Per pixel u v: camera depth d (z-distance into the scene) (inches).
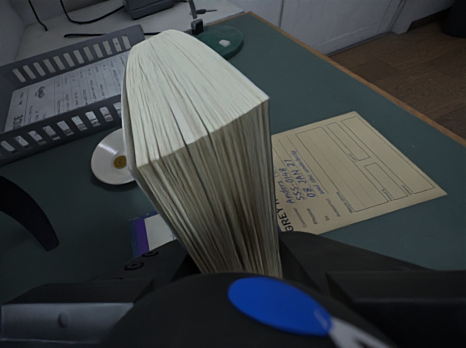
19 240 12.05
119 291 2.16
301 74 17.07
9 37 28.47
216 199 2.94
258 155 2.80
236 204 3.17
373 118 13.50
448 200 10.06
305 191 11.25
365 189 10.85
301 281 3.06
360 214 10.19
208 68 3.38
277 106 15.35
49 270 10.82
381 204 10.32
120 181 12.48
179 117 2.65
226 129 2.35
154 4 28.31
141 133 2.64
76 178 14.11
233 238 3.61
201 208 2.91
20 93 20.48
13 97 20.23
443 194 10.18
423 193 10.34
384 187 10.77
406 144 12.10
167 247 4.49
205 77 3.19
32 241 11.90
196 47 4.18
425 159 11.41
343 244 3.56
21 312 2.10
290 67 17.81
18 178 14.86
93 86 19.33
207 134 2.53
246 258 4.20
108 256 10.81
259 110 2.44
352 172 11.49
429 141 12.00
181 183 2.54
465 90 50.26
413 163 11.38
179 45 4.55
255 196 3.24
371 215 10.09
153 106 3.03
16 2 32.88
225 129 2.34
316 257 3.14
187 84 3.20
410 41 64.13
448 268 8.58
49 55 20.80
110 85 19.02
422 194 10.31
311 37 59.46
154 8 28.58
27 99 19.65
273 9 47.69
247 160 2.75
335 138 12.93
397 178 10.95
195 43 4.35
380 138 12.48
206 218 3.06
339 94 15.16
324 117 14.12
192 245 3.36
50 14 35.20
